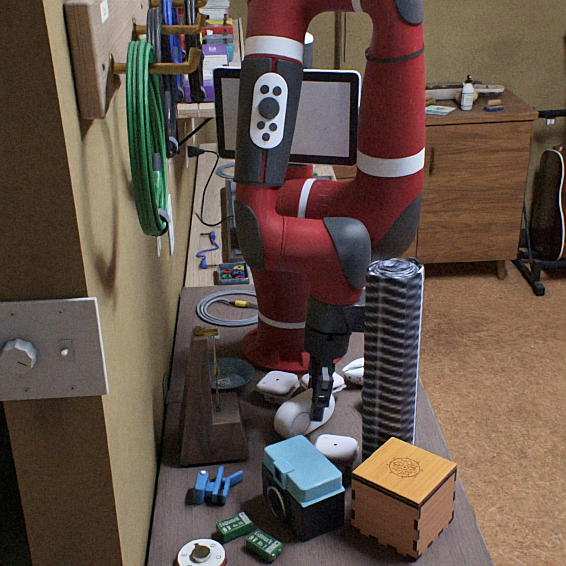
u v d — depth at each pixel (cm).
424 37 368.4
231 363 160.0
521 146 348.7
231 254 214.5
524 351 325.6
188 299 189.6
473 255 369.7
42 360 86.5
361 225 127.3
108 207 99.2
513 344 330.6
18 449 91.9
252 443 140.6
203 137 364.6
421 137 131.5
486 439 275.9
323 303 130.1
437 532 119.7
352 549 118.4
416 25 122.5
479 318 350.3
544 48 373.4
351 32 365.8
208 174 283.1
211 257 220.5
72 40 81.0
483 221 362.7
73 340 85.7
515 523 241.0
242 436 134.6
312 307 131.9
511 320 348.2
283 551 118.3
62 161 77.9
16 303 83.5
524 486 255.0
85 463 93.2
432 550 118.0
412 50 123.2
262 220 124.8
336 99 141.3
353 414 147.4
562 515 243.9
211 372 158.9
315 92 141.8
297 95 125.8
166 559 117.6
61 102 76.4
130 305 113.7
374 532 119.3
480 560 116.3
